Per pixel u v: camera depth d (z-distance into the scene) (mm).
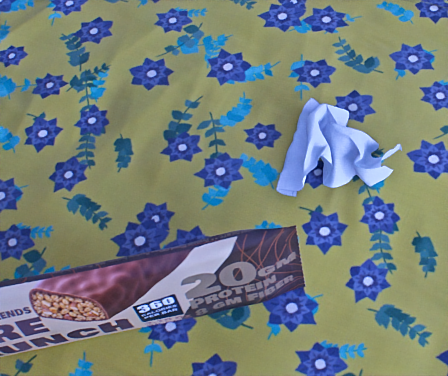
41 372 366
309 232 413
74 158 442
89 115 461
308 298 390
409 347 374
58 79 478
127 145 447
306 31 499
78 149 446
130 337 378
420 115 459
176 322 383
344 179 427
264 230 345
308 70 480
